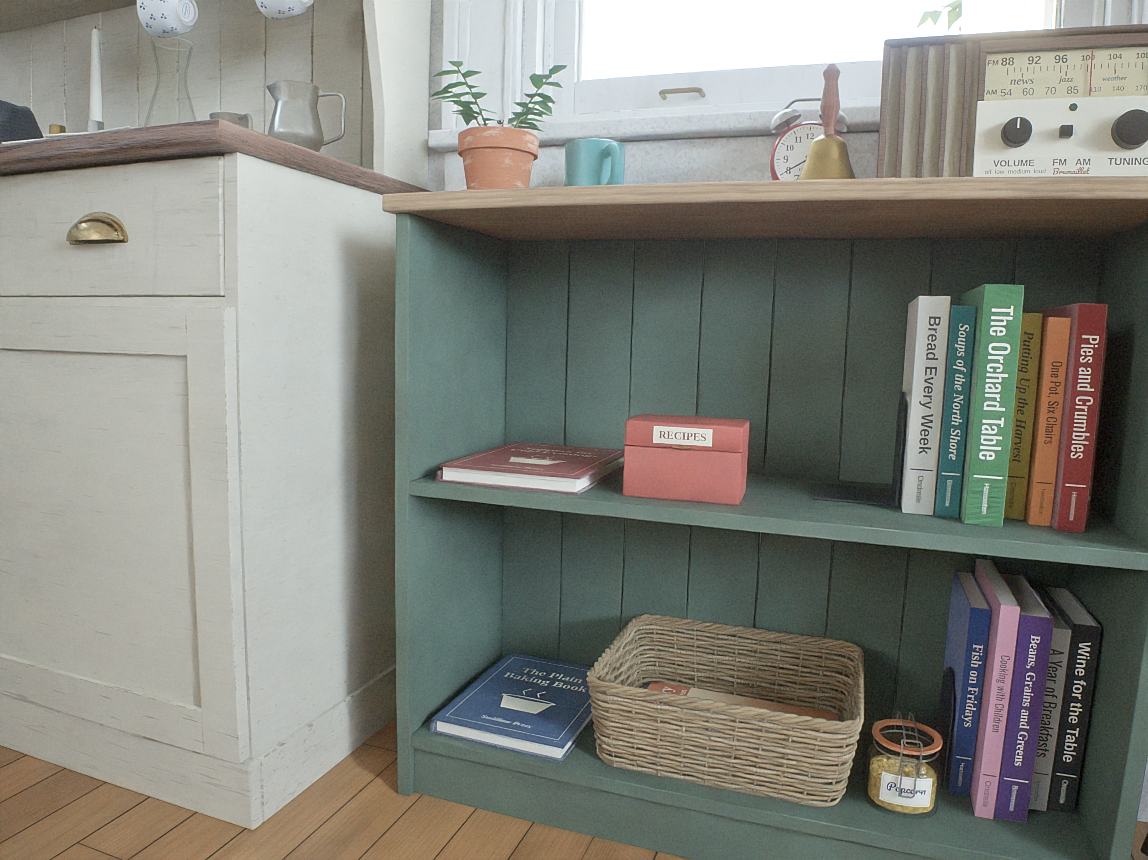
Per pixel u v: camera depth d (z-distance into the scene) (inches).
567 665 49.20
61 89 60.01
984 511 33.45
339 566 44.32
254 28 53.41
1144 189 27.67
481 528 48.27
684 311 45.91
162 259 36.66
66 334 38.41
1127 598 31.91
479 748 40.54
